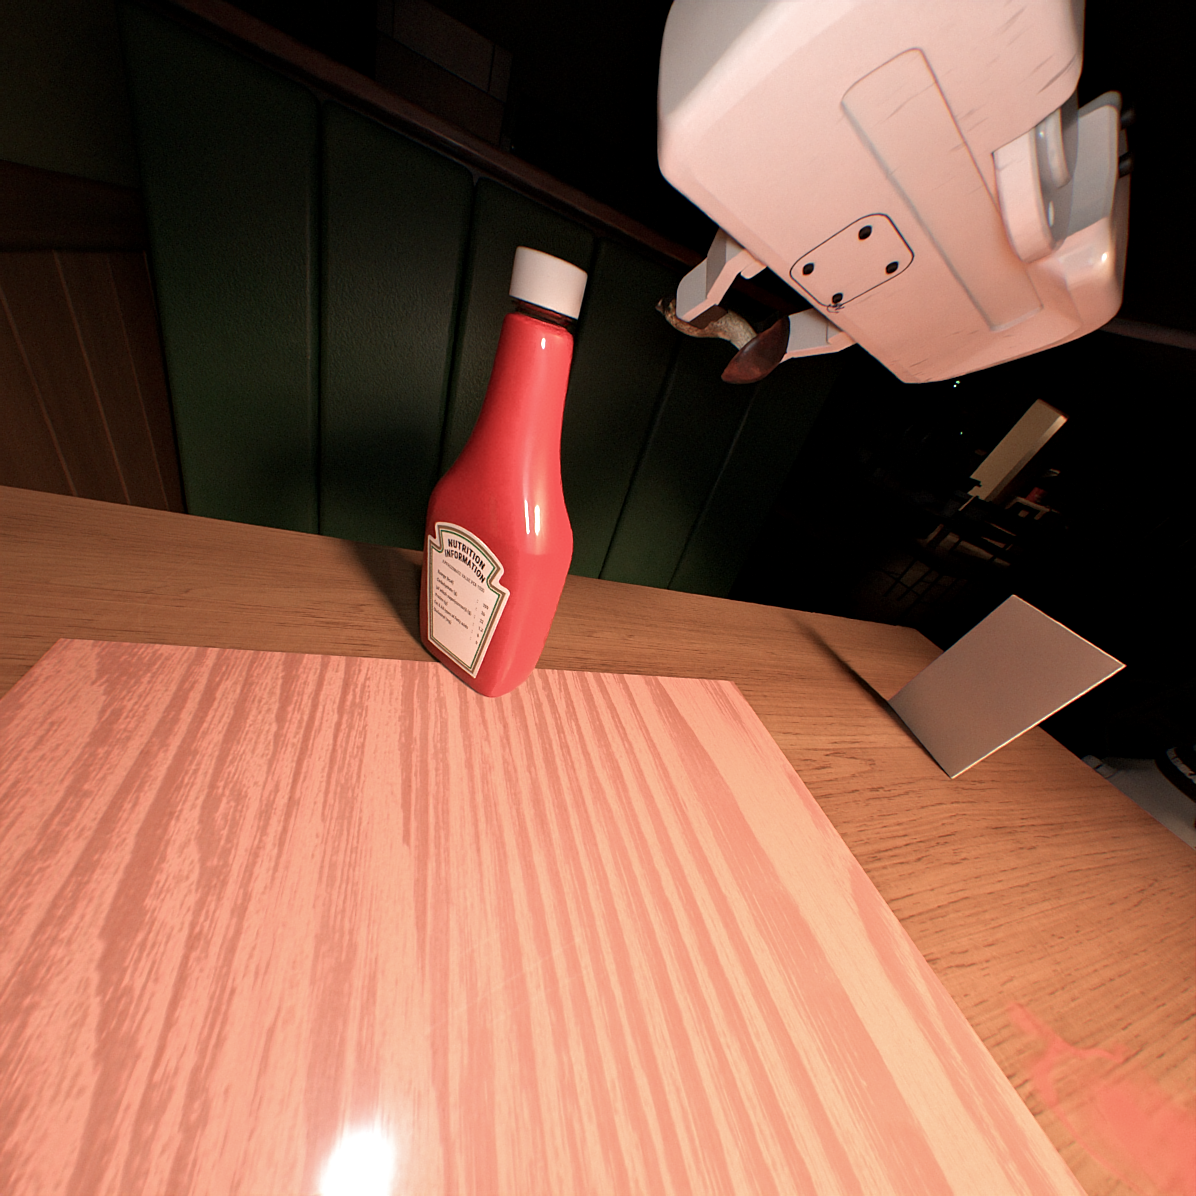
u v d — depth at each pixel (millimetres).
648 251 707
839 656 468
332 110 519
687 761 272
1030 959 241
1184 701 2544
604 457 833
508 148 1980
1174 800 465
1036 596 5345
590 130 3335
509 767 227
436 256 613
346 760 202
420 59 1716
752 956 192
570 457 815
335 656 247
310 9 1082
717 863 222
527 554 198
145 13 452
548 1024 152
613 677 313
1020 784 383
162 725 188
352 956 149
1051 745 466
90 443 500
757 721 327
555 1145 130
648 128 3411
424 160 561
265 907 152
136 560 257
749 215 133
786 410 887
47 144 413
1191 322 4412
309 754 198
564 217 636
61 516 264
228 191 529
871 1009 191
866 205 129
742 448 905
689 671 353
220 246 551
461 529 213
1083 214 137
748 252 155
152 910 142
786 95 102
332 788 190
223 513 707
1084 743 2366
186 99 485
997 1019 207
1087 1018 223
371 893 165
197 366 604
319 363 655
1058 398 6073
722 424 864
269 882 157
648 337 744
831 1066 169
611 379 763
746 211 131
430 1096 130
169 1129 111
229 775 181
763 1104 154
